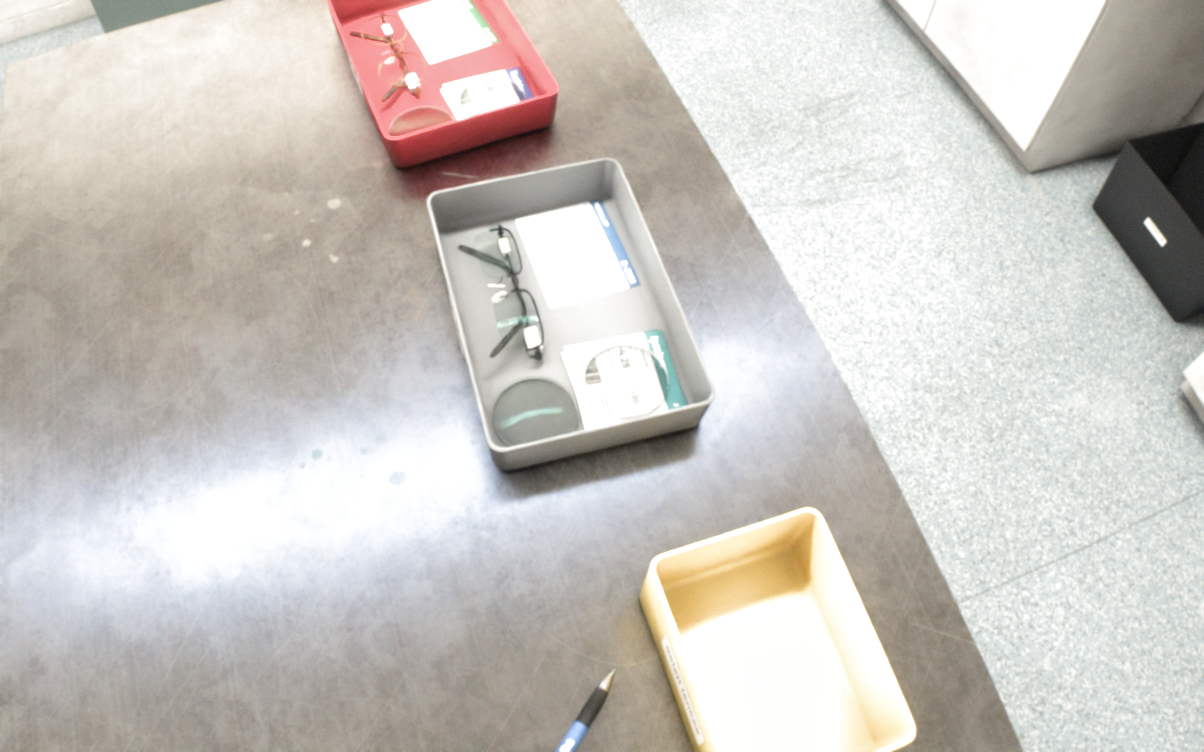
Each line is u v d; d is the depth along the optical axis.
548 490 0.645
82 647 0.603
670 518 0.627
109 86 0.923
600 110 0.846
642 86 0.861
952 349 1.698
